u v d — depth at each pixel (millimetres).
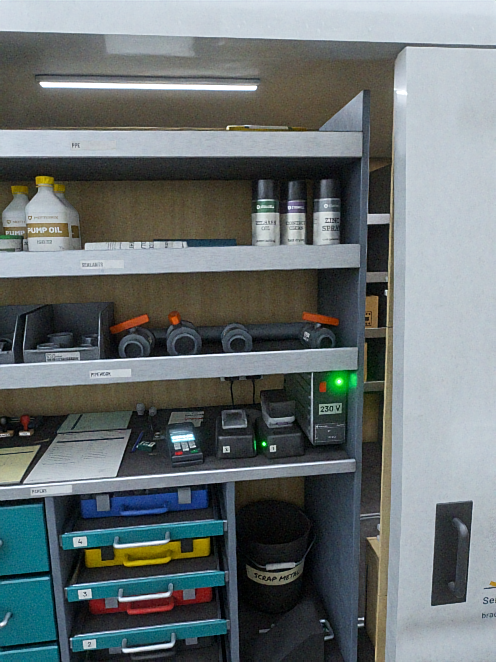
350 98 1578
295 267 1038
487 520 986
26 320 1058
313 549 1594
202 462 1159
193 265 1010
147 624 1203
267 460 1173
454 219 896
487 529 990
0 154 927
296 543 1421
